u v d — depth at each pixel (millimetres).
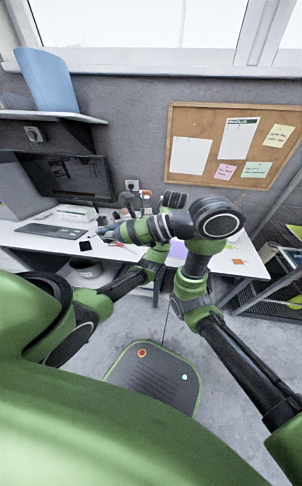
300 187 935
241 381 237
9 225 946
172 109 729
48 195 1059
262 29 616
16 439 59
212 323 330
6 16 668
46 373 107
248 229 1243
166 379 783
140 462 57
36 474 53
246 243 907
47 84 591
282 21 588
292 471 153
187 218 219
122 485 52
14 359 121
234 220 201
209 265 724
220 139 797
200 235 226
